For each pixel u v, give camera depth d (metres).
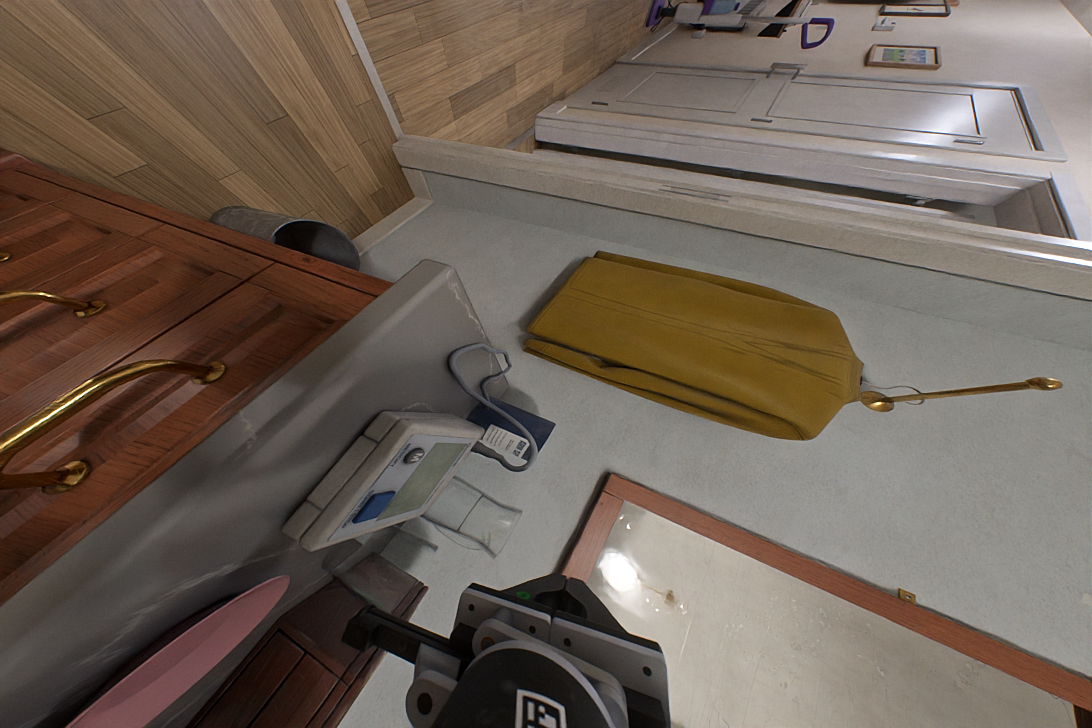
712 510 0.472
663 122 1.226
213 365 0.177
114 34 0.404
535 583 0.149
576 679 0.078
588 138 1.307
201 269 0.238
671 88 1.417
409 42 0.718
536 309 0.717
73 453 0.163
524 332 0.682
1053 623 0.384
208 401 0.173
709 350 0.543
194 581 0.138
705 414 0.491
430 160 0.812
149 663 0.137
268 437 0.127
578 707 0.070
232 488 0.126
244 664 0.233
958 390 0.442
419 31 0.723
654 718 0.081
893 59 1.439
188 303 0.212
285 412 0.130
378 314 0.157
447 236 0.890
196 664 0.163
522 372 0.625
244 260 0.235
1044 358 0.581
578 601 0.136
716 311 0.596
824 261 0.634
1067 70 1.294
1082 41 1.467
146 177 0.496
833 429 0.530
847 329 0.641
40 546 0.139
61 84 0.393
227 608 0.166
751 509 0.470
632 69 1.587
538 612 0.109
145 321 0.205
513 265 0.806
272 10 0.510
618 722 0.074
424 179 0.900
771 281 0.726
